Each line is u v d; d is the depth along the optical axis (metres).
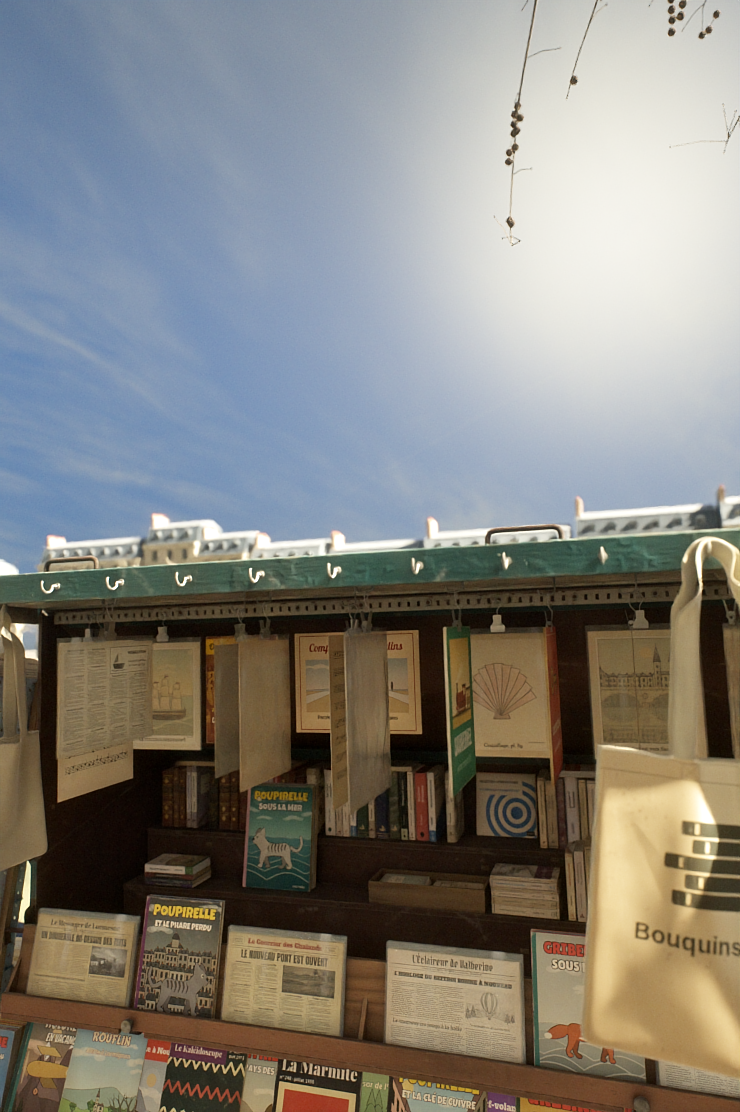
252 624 2.100
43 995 1.924
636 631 1.710
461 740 1.346
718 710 2.049
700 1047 0.973
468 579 1.170
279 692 1.646
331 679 1.560
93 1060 1.941
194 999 1.801
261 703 1.562
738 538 1.059
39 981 1.938
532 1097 1.527
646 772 1.034
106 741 1.523
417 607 1.885
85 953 1.921
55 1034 2.002
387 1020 1.661
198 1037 1.759
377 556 1.220
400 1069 1.611
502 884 2.054
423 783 2.299
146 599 1.975
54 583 1.411
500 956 2.040
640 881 1.014
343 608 1.974
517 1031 1.579
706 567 1.067
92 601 2.006
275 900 2.244
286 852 2.316
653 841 1.015
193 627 2.160
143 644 1.656
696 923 0.988
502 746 1.781
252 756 1.512
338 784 1.563
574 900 1.997
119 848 2.447
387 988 1.679
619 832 1.026
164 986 1.832
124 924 1.911
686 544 1.078
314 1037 1.674
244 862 2.350
